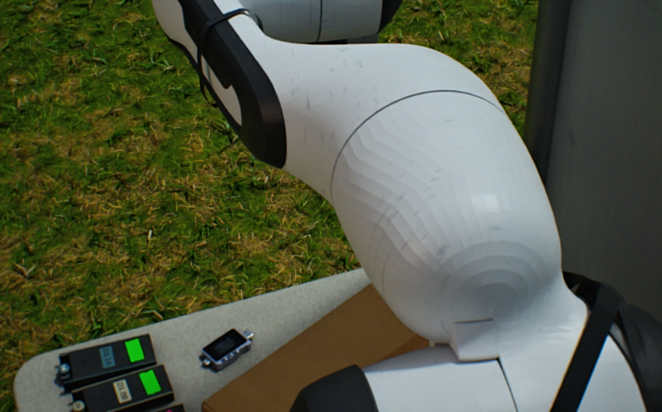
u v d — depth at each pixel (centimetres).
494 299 59.4
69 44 334.8
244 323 156.9
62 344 251.1
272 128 71.4
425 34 338.1
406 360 61.5
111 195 286.6
